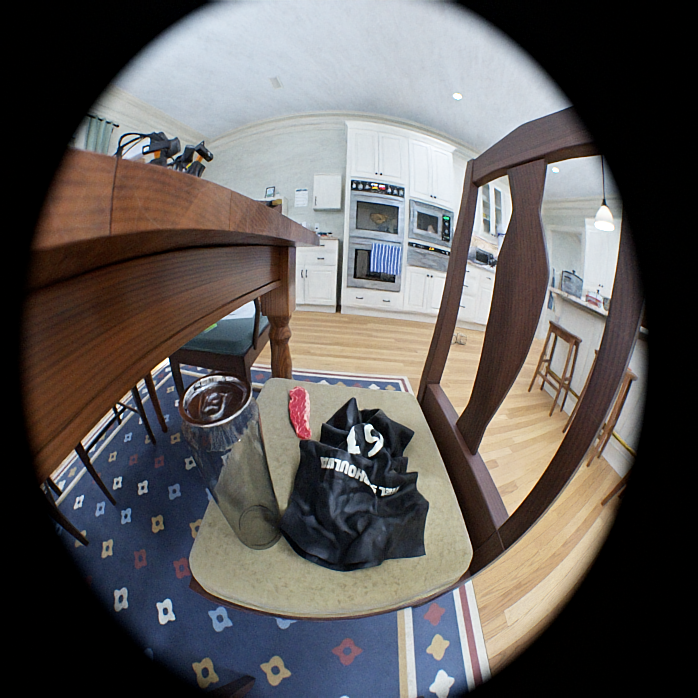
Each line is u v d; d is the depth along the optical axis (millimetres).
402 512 206
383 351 1915
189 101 1011
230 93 1235
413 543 172
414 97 1405
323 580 143
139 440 686
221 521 184
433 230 2375
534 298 161
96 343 62
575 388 787
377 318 2865
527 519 92
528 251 164
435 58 624
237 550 157
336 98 1748
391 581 137
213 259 216
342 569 155
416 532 180
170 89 632
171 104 867
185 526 449
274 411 390
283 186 2845
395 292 2742
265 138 2489
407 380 1474
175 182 56
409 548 168
